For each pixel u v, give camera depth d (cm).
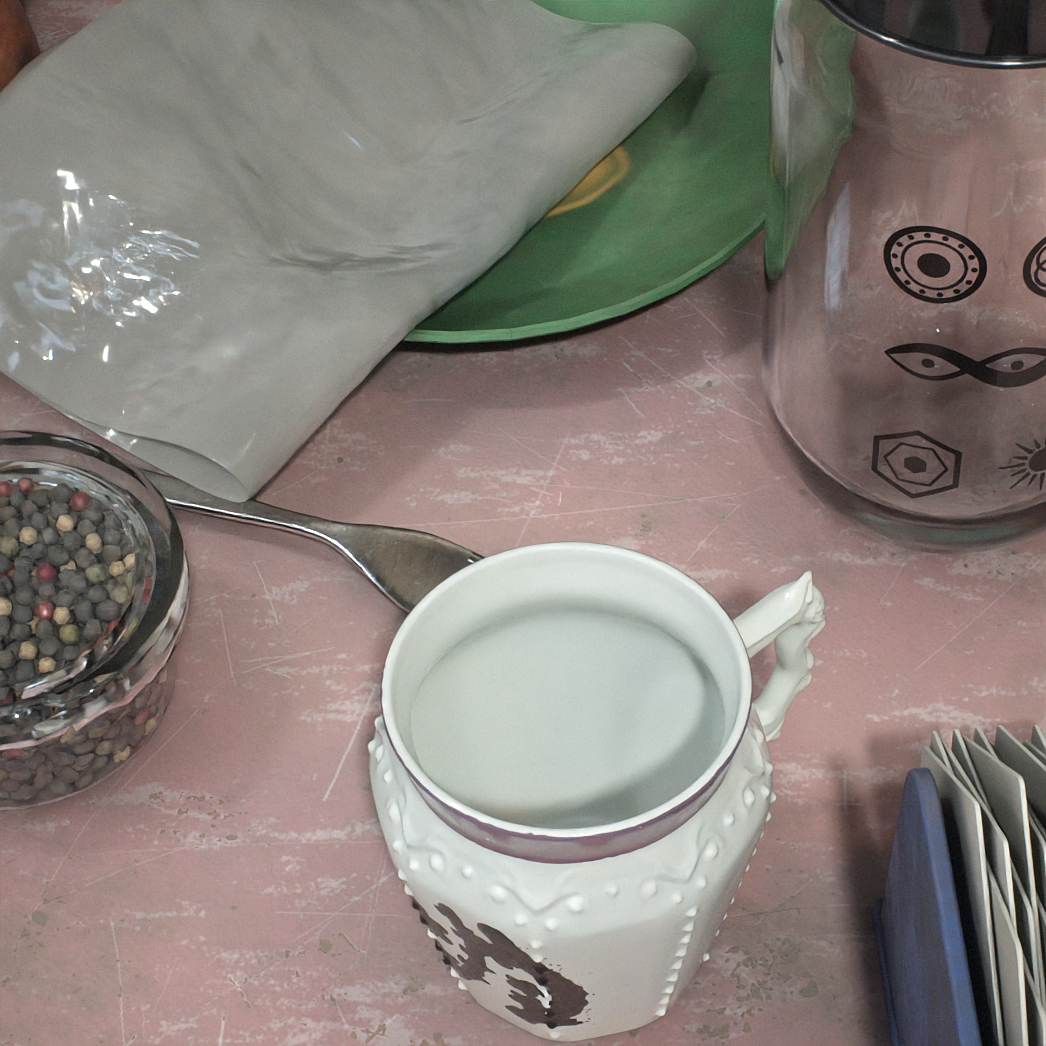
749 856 61.4
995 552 72.9
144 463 75.9
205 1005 65.5
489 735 65.7
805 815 68.1
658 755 65.8
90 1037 65.1
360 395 77.1
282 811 68.7
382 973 65.8
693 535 73.6
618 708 65.6
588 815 67.6
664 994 63.3
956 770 59.6
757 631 62.3
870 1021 64.6
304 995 65.5
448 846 59.1
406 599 71.8
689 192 80.8
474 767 65.9
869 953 65.7
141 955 66.4
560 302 77.4
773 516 73.9
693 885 59.2
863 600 72.1
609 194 81.2
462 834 58.7
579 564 62.0
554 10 86.0
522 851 58.1
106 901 67.3
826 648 71.2
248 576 73.3
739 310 78.6
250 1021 65.2
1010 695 70.1
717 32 83.6
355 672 71.3
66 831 68.6
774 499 74.3
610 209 80.8
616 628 64.2
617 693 65.4
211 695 71.0
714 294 79.0
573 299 77.4
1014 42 58.8
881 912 65.2
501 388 77.1
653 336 78.1
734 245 76.2
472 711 65.0
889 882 63.3
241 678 71.3
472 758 65.7
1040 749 61.1
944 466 68.0
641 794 66.8
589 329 78.3
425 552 72.7
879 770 68.8
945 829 56.9
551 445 75.7
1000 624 71.4
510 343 78.1
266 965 66.1
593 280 78.8
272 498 74.9
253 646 71.9
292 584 73.1
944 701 70.0
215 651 71.8
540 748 66.4
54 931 66.9
